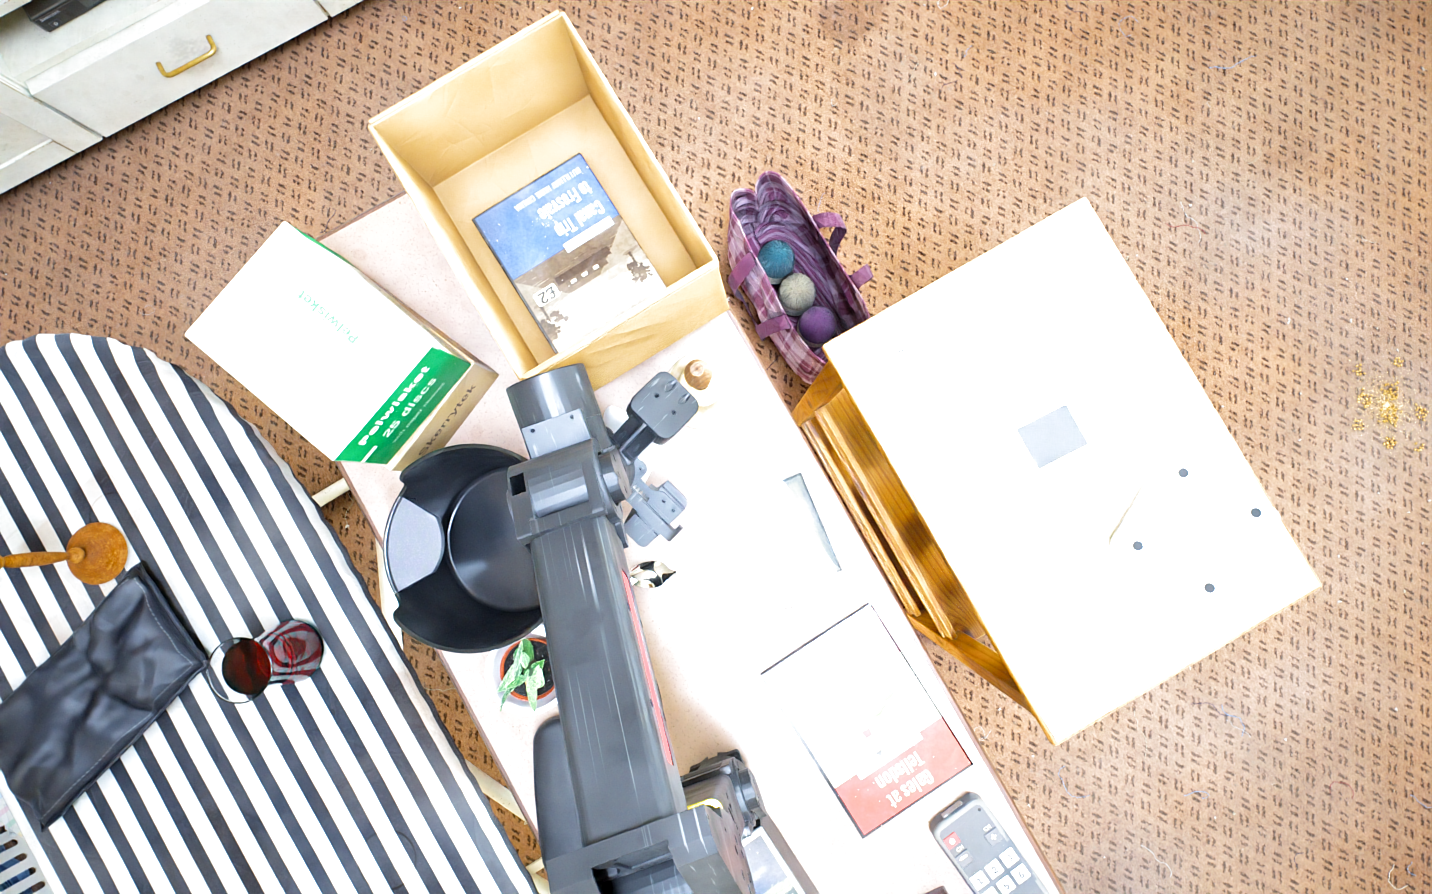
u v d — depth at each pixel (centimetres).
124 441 79.8
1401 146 162.8
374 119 72.5
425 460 69.1
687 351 86.4
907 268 160.5
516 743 83.4
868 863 82.7
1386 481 157.9
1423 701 154.8
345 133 162.1
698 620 84.4
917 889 82.5
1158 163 162.3
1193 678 155.0
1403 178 162.3
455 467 76.0
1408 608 156.1
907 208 161.4
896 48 163.8
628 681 45.7
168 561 79.0
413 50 163.4
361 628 78.6
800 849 82.7
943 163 162.1
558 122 87.7
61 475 79.5
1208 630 84.5
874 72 163.4
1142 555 81.7
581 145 87.5
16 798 77.2
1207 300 160.3
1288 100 163.4
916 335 86.6
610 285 85.0
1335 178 162.2
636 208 87.0
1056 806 153.1
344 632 78.5
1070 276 87.1
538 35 74.2
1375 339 159.9
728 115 162.7
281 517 79.2
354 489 85.3
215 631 78.5
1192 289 160.5
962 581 84.9
